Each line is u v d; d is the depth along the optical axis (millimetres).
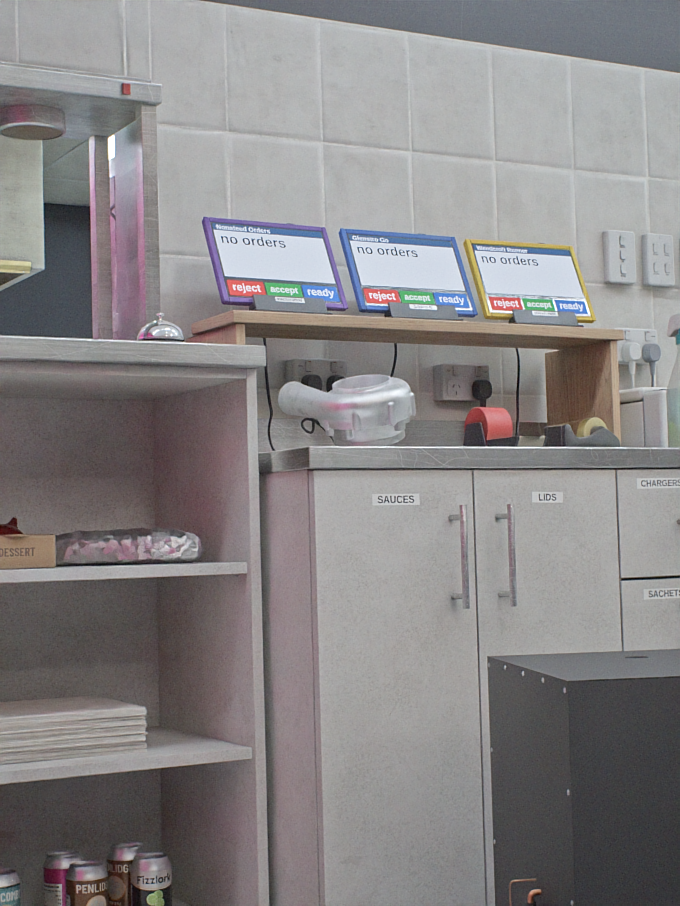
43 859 2807
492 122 3397
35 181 7394
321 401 2620
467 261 3344
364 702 2509
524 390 3395
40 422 2853
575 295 3276
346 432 2624
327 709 2476
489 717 2433
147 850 2902
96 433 2903
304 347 3143
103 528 2898
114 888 2657
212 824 2723
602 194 3530
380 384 2630
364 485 2532
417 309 3053
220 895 2693
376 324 2933
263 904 2568
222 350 2558
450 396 3248
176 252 3022
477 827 2597
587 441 3007
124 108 2866
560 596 2705
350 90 3230
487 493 2645
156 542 2643
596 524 2751
